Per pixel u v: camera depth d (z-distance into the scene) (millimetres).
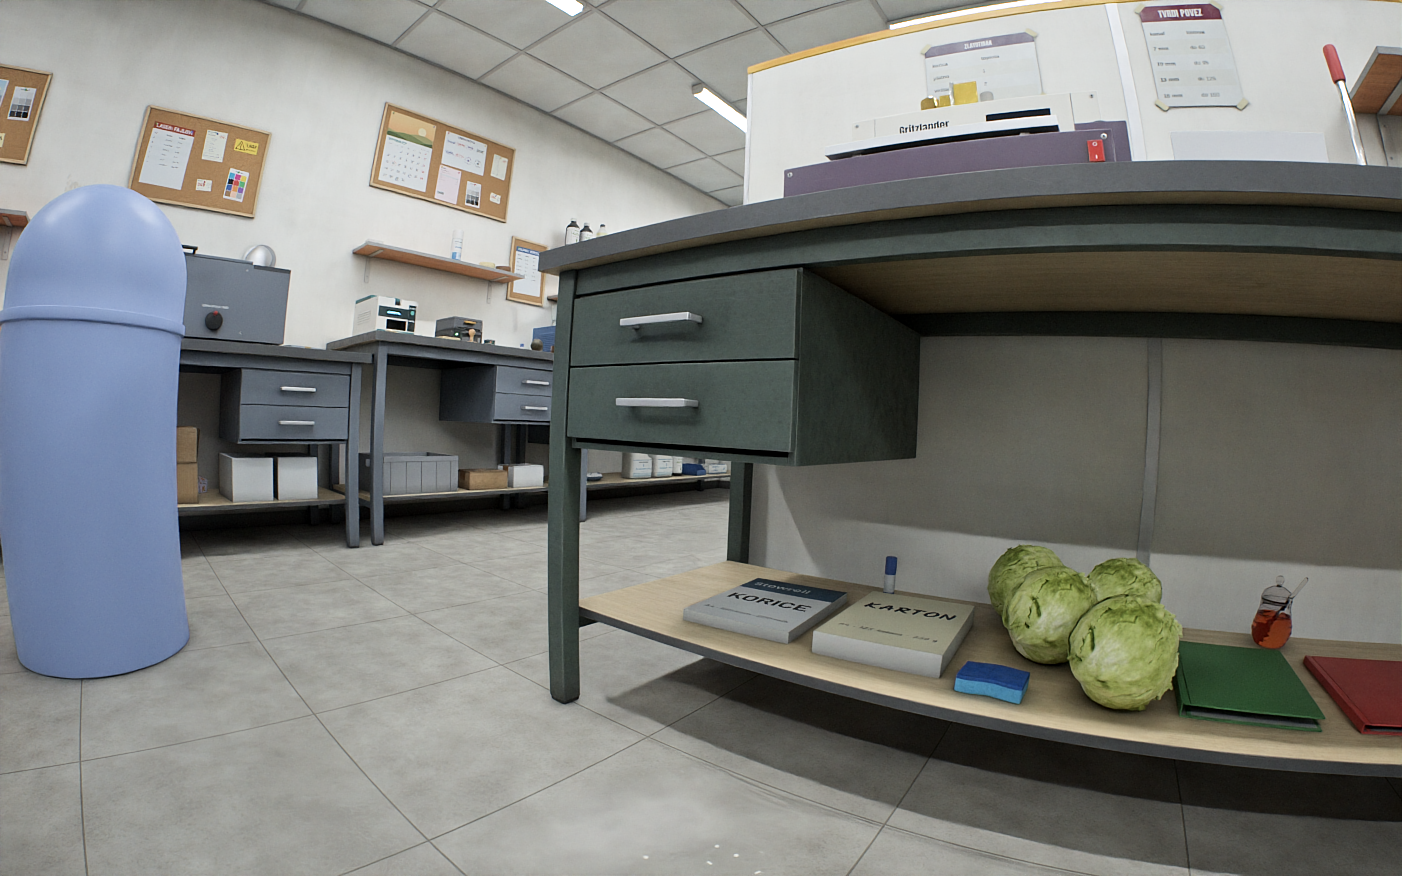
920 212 697
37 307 662
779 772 897
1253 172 444
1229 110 921
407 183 2838
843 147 803
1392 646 672
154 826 474
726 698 1181
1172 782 738
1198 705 602
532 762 873
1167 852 574
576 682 1121
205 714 777
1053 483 1209
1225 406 984
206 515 2105
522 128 3433
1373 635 756
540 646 1397
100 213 748
